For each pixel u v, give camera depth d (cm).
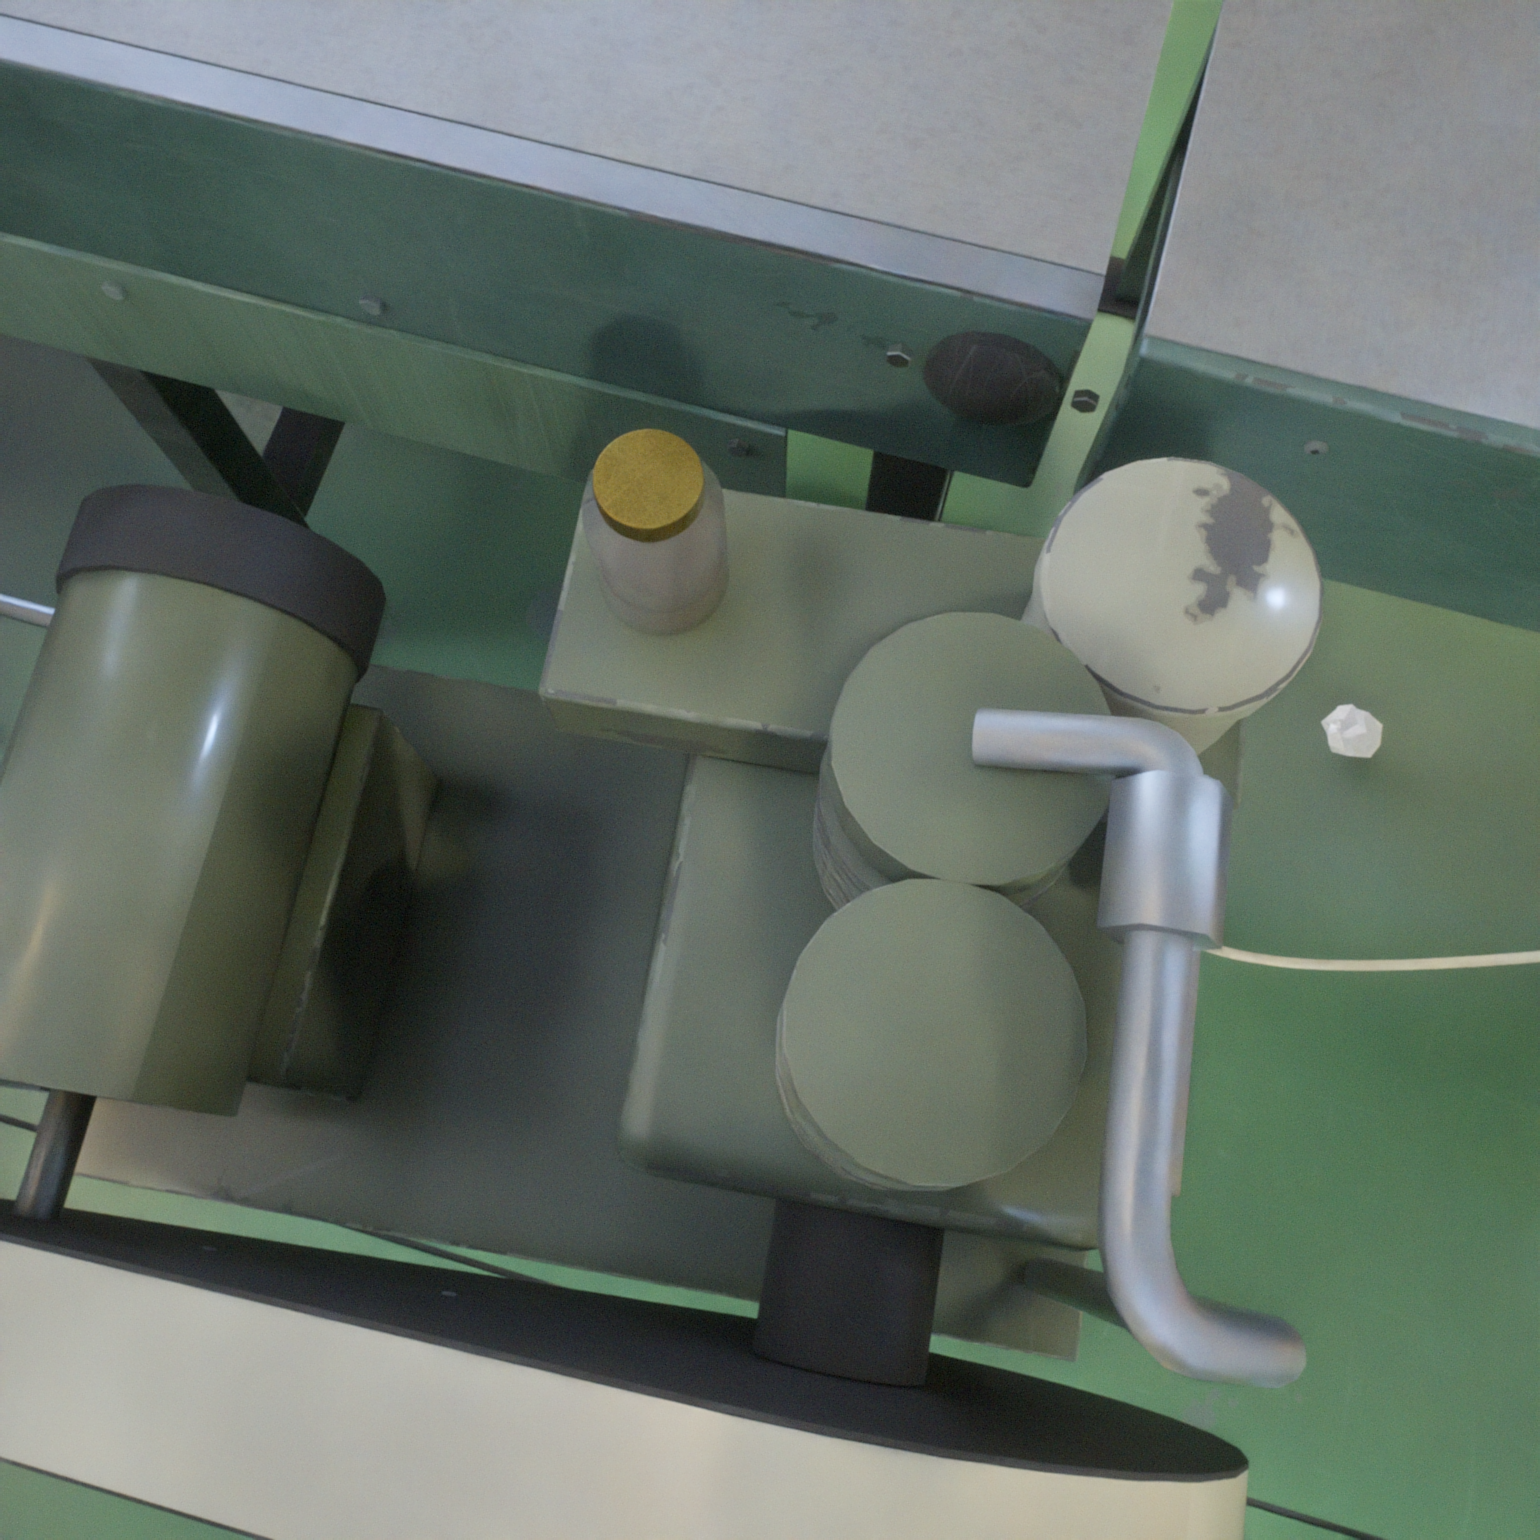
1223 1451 66.6
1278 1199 143.8
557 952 100.1
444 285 80.4
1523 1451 137.0
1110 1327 140.4
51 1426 61.4
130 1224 78.7
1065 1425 65.6
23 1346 63.0
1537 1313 140.6
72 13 73.3
